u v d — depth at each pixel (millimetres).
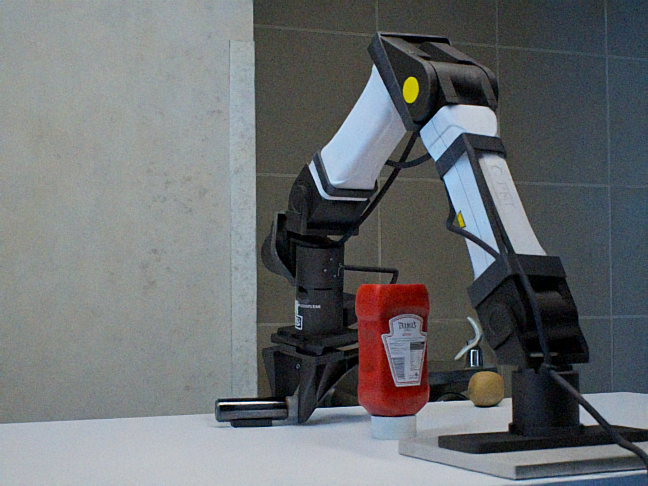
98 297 2054
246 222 2164
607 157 3071
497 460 1115
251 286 2164
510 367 2931
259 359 2668
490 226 1237
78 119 2051
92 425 1576
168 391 2099
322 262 1533
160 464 1216
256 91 2686
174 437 1440
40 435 1469
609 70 3082
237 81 2166
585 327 3026
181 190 2121
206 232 2137
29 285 2008
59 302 2027
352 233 1546
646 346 3101
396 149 2824
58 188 2033
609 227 3067
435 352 2849
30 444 1382
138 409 2076
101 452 1310
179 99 2125
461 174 1299
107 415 2054
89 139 2057
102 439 1425
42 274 2017
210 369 2131
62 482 1105
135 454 1292
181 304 2114
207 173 2141
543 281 1262
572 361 1221
